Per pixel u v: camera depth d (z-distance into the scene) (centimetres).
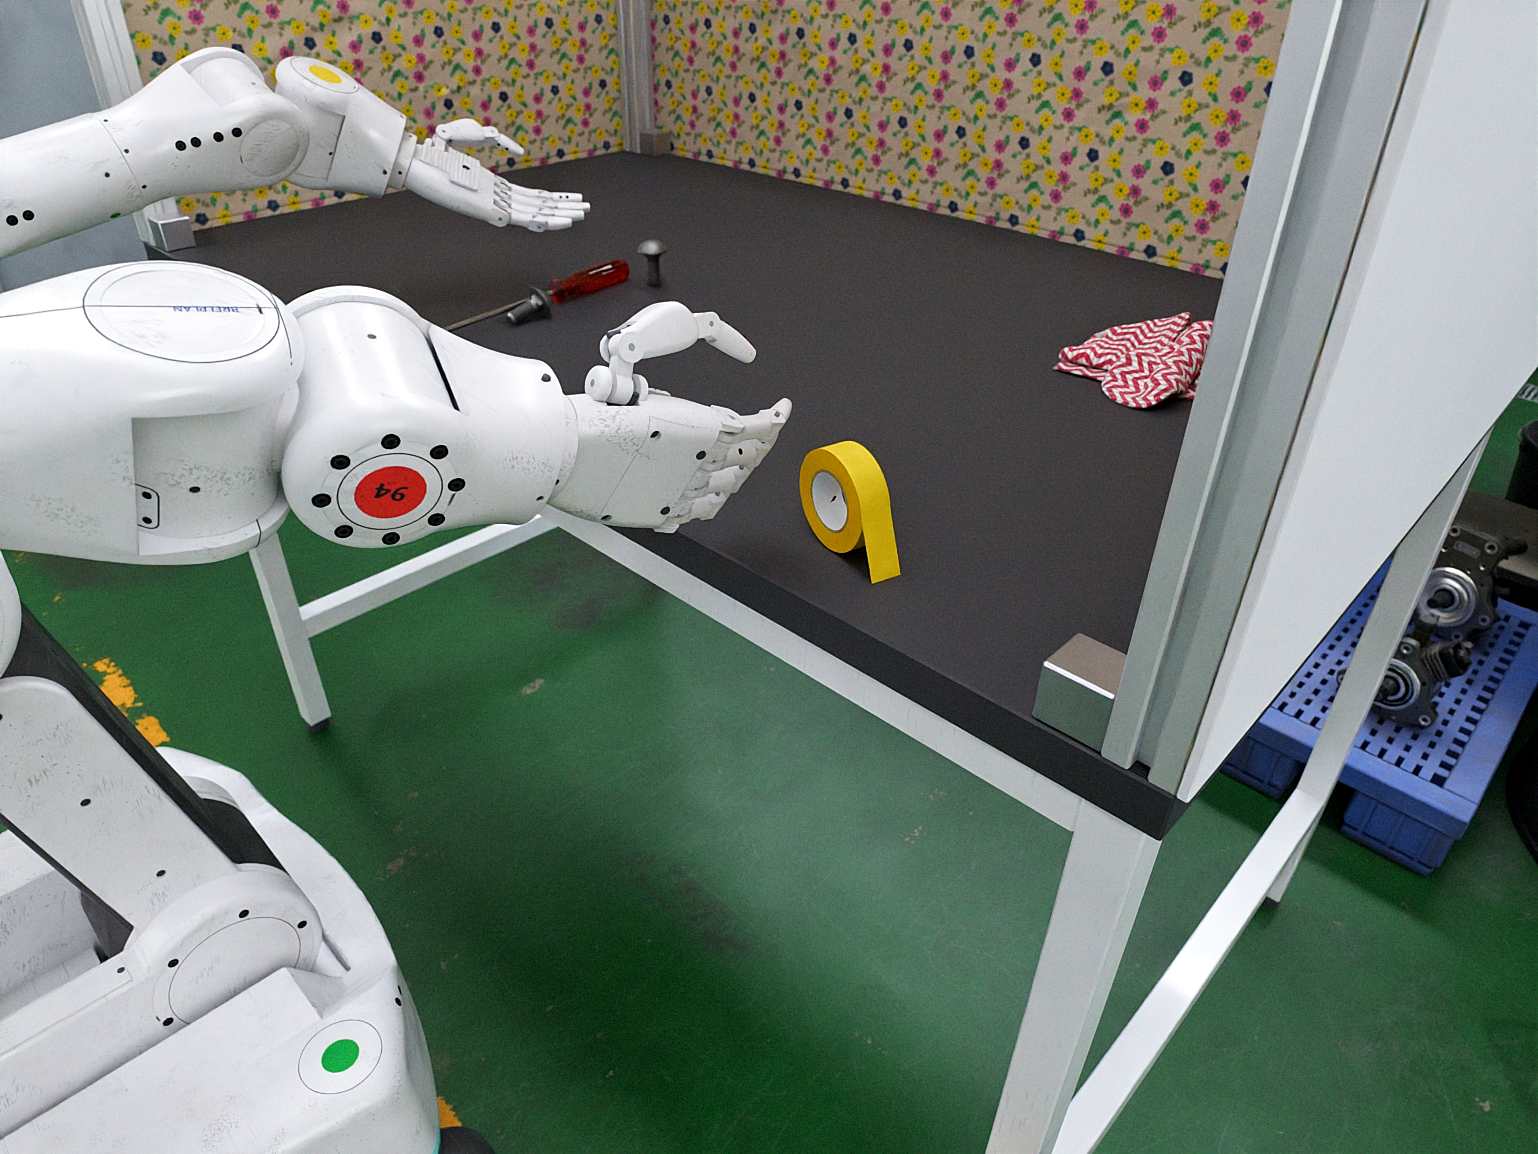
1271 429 37.1
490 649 186.1
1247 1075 118.8
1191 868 145.2
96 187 78.0
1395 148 30.8
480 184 97.6
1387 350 40.0
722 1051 121.1
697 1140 112.1
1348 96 31.9
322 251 119.4
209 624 191.3
